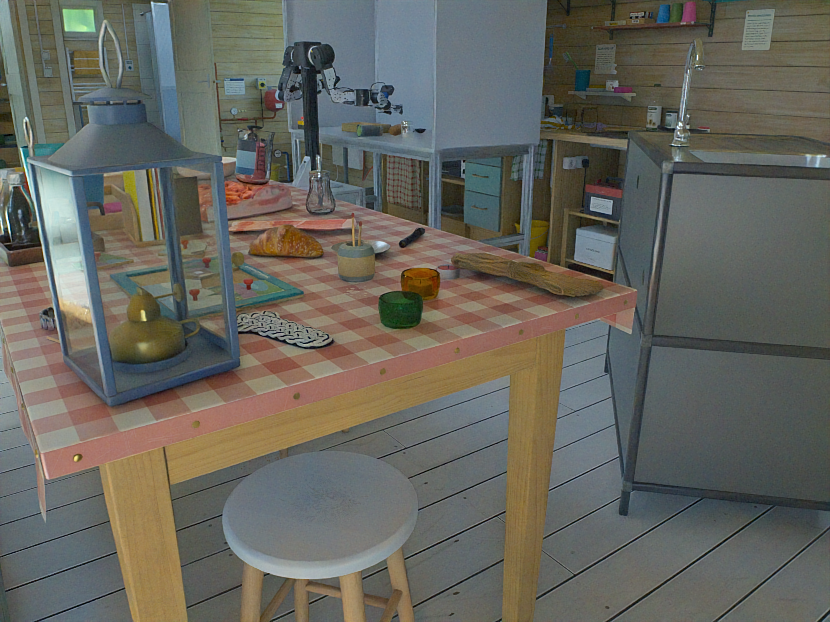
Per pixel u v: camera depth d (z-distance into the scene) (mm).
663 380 1576
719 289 1480
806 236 1404
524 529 1217
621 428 1873
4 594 1289
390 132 3931
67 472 611
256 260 1211
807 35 3058
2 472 1878
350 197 3671
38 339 846
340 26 4480
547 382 1126
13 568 1504
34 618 1363
